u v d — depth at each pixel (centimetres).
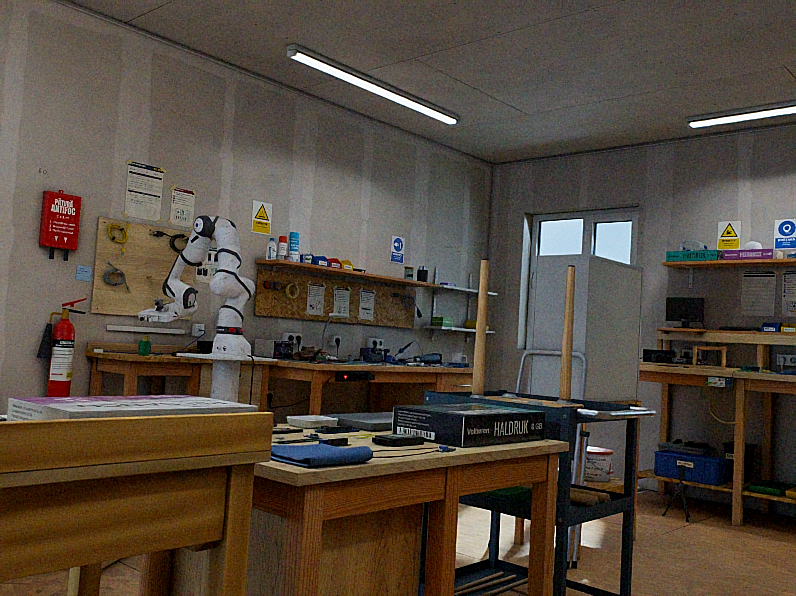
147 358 366.7
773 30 365.9
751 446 480.2
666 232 550.7
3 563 94.3
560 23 370.8
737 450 449.5
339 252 523.1
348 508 135.7
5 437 91.3
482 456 163.5
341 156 523.7
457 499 159.0
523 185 636.4
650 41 385.8
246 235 464.5
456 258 621.8
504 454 169.8
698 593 311.4
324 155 511.9
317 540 129.7
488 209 654.9
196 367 391.6
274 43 418.5
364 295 538.6
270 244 467.0
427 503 230.5
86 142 389.7
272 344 454.0
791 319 491.0
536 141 580.4
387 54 423.8
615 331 378.3
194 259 377.4
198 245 375.2
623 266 384.2
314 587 129.3
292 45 417.4
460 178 624.8
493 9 359.9
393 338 565.2
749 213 513.6
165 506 110.6
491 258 652.0
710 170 533.5
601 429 571.5
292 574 128.0
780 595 316.9
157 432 106.2
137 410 107.0
